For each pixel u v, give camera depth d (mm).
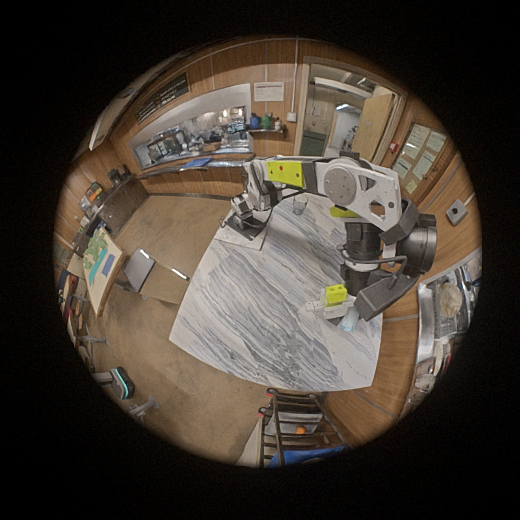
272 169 186
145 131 873
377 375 341
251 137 1061
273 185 281
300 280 507
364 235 131
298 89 500
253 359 347
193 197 2202
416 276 89
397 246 92
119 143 883
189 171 1646
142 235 1719
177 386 640
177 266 1421
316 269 531
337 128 3759
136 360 660
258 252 574
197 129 3343
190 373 772
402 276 99
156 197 2396
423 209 362
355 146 1177
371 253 132
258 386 771
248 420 514
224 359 340
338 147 4609
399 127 363
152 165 1601
